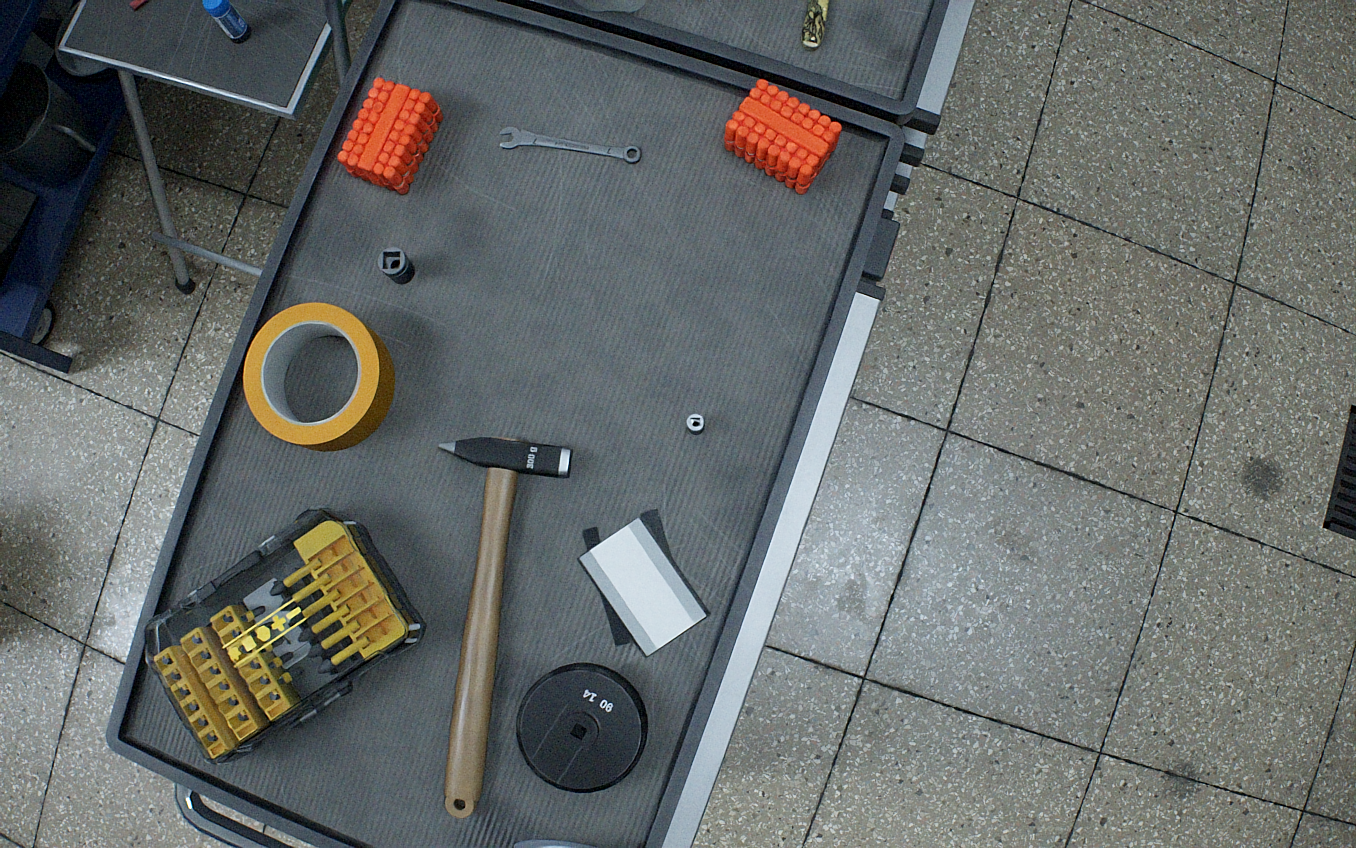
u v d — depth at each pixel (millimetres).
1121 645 1841
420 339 955
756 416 946
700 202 969
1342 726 1818
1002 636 1844
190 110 1967
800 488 1006
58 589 1856
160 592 916
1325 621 1842
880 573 1859
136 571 1861
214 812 977
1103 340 1906
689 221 967
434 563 932
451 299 959
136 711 915
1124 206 1936
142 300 1921
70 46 1286
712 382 950
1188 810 1803
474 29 991
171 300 1921
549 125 979
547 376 951
